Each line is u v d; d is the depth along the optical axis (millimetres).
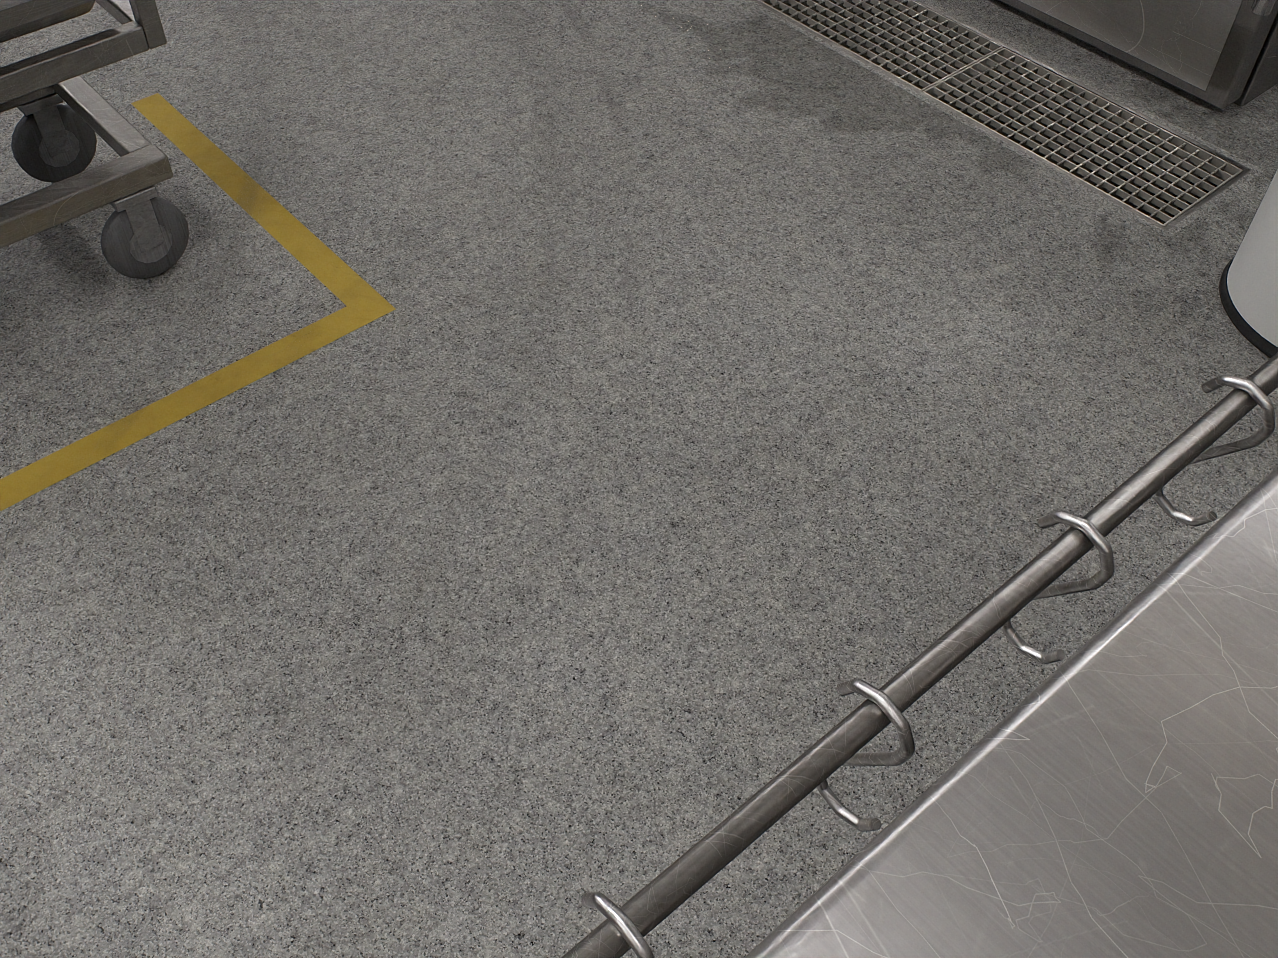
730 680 1376
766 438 1615
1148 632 344
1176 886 296
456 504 1533
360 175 1971
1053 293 1815
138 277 1781
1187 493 1567
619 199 1943
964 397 1671
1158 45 2126
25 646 1388
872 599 1451
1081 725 324
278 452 1584
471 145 2030
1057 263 1860
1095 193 1976
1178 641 342
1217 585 355
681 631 1417
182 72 2156
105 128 1728
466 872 1226
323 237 1868
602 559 1482
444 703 1350
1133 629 344
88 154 1937
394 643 1399
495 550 1488
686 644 1405
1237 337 1760
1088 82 2188
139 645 1391
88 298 1769
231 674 1369
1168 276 1845
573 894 1214
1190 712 327
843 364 1709
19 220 1598
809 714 1349
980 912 291
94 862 1226
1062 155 2080
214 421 1617
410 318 1754
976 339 1747
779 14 2323
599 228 1894
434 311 1764
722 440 1612
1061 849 302
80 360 1686
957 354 1726
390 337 1727
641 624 1422
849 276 1831
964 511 1541
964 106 2140
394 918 1195
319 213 1906
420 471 1567
